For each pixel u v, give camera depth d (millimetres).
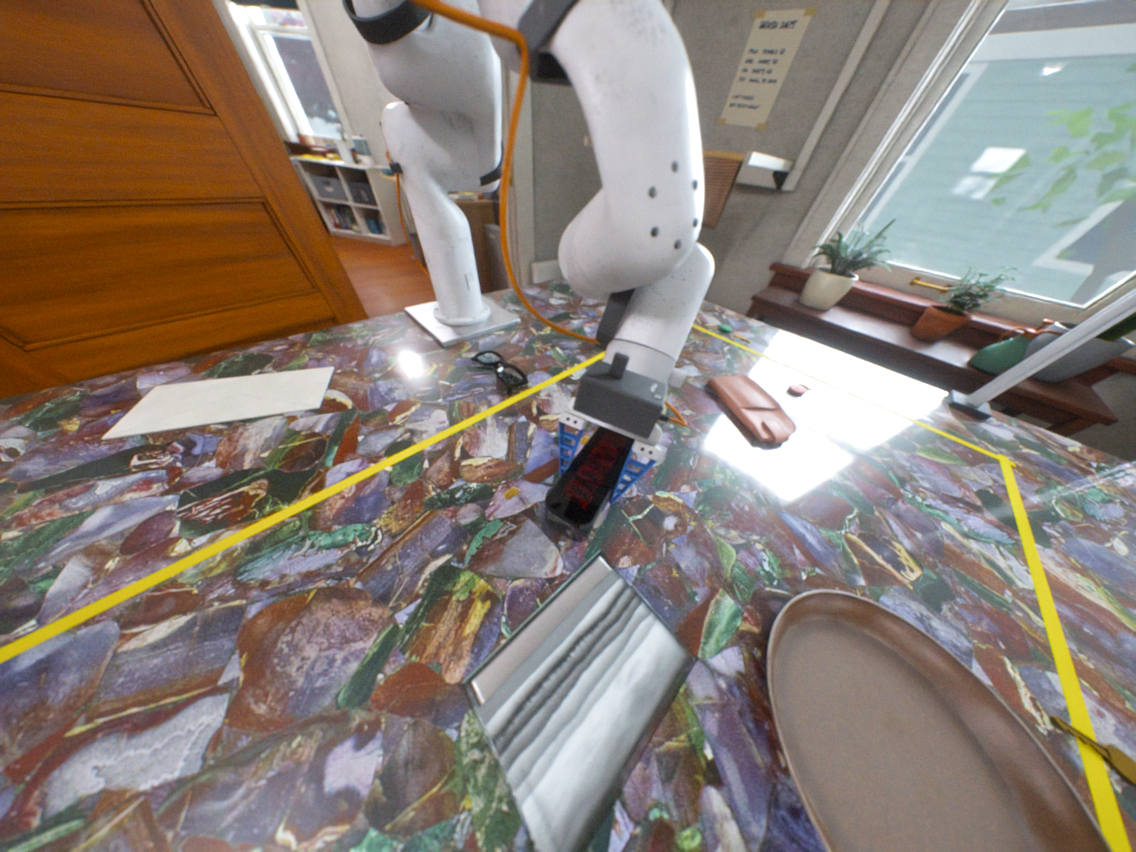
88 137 580
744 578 283
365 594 243
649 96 139
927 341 960
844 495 372
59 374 680
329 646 217
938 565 313
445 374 476
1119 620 289
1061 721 224
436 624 233
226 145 710
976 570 313
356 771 176
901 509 364
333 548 267
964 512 370
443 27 299
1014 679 244
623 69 133
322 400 405
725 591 273
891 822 179
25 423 332
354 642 220
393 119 373
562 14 131
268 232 843
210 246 772
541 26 135
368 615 233
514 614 243
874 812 181
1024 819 185
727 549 303
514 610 245
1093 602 300
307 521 282
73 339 675
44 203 579
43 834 152
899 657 243
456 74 325
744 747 200
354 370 461
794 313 1073
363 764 179
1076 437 934
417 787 174
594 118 141
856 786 188
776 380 566
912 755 201
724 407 485
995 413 556
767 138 1133
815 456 419
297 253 908
